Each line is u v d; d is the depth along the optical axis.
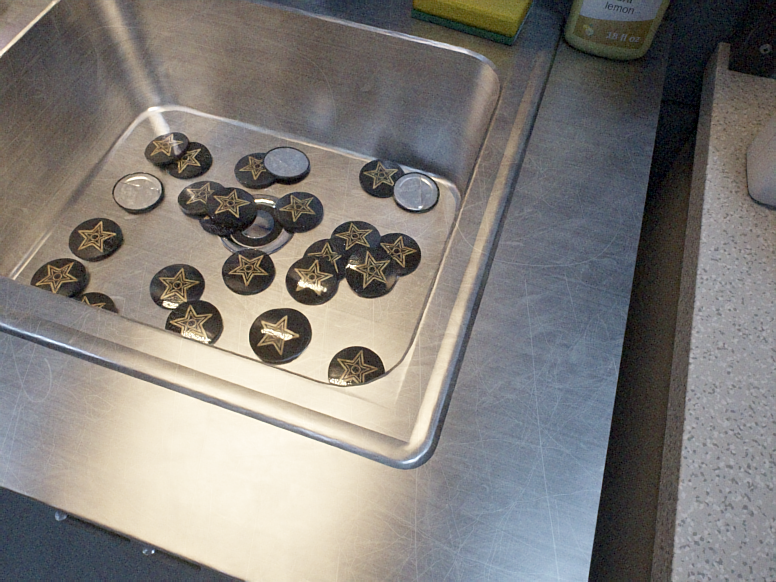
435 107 0.655
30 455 0.381
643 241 0.767
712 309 0.457
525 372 0.416
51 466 0.378
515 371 0.417
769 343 0.443
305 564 0.351
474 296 0.443
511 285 0.453
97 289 0.642
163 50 0.721
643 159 0.522
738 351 0.439
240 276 0.643
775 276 0.473
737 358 0.436
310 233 0.685
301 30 0.634
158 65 0.740
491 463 0.384
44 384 0.406
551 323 0.437
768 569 0.364
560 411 0.402
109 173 0.726
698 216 0.514
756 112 0.569
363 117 0.699
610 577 0.523
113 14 0.680
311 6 0.621
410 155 0.722
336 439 0.386
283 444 0.387
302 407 0.398
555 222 0.485
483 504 0.370
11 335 0.424
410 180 0.719
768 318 0.454
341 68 0.656
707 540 0.372
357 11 0.618
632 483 0.537
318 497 0.371
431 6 0.595
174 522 0.362
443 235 0.687
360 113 0.696
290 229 0.686
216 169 0.732
